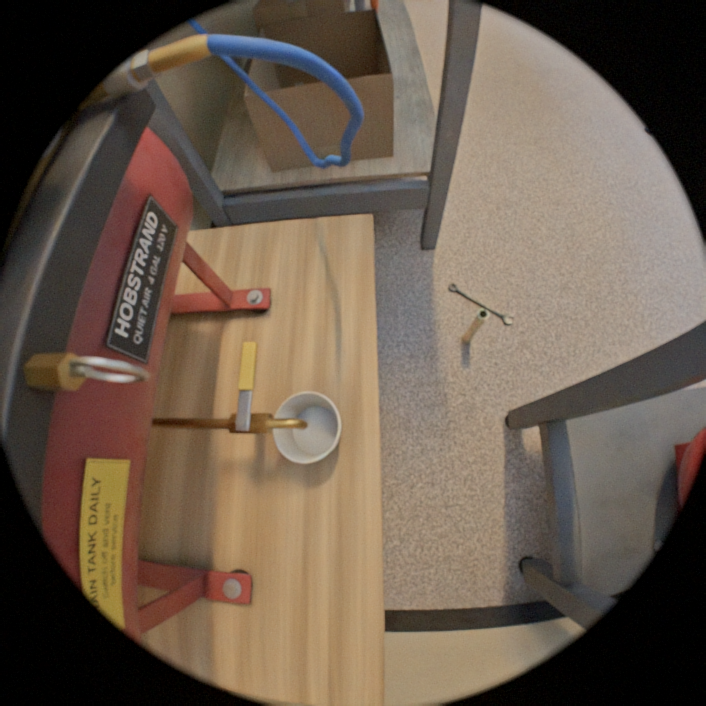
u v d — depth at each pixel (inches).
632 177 37.41
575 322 31.81
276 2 27.49
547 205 36.87
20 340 3.84
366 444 14.20
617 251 34.00
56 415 5.82
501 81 45.73
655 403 21.14
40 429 4.08
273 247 18.22
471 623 21.81
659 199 35.95
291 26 27.37
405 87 32.30
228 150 31.49
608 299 32.24
